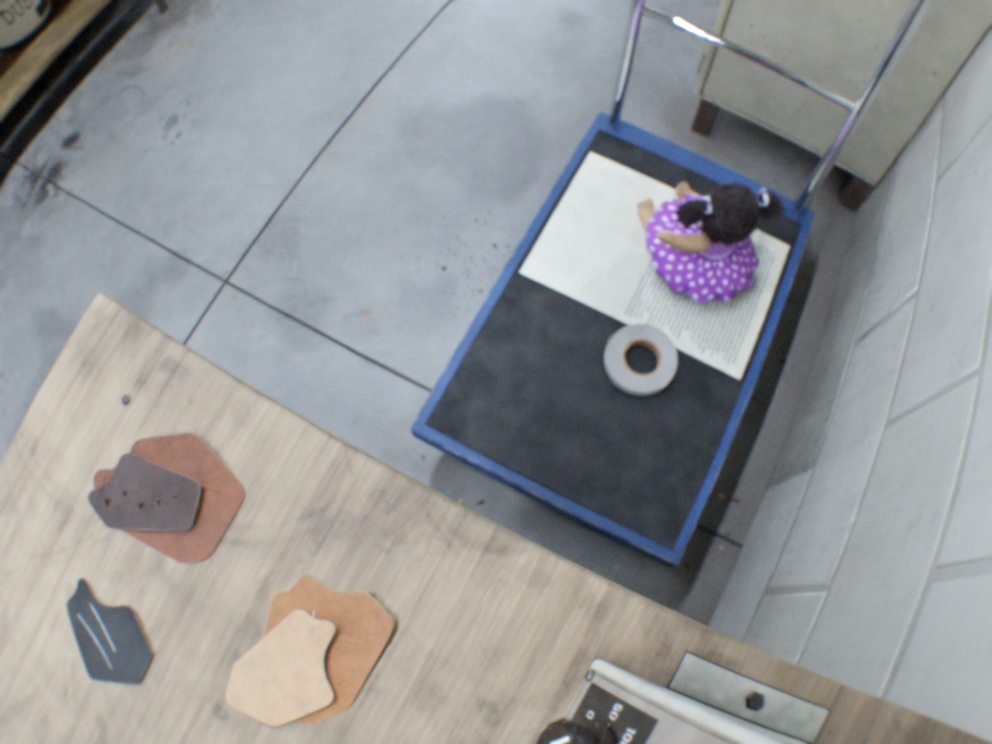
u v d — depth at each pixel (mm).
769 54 1174
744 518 1198
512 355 1126
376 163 1460
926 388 709
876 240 1177
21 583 336
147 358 389
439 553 352
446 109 1512
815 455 1023
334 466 367
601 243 1198
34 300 1354
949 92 974
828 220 1419
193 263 1387
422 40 1594
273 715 315
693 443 1076
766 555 1021
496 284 1174
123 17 1691
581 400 1100
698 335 1139
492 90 1533
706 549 1180
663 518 1035
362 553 351
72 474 362
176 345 392
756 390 1283
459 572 348
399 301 1345
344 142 1482
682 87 1544
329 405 1272
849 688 322
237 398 380
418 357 1305
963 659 395
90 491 359
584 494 1049
